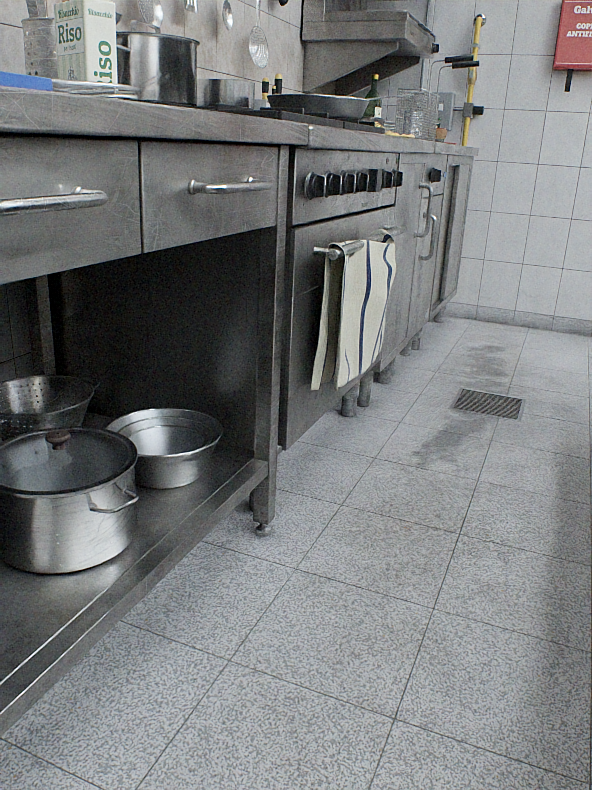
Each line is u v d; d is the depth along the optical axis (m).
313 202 1.387
